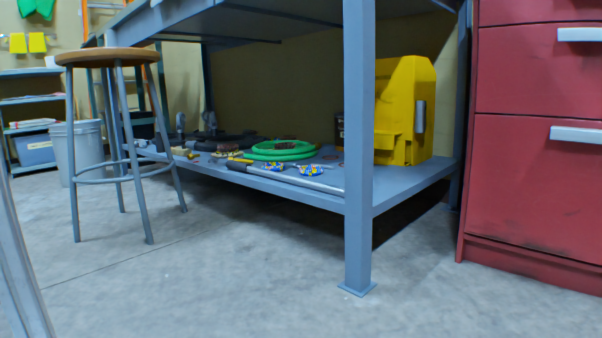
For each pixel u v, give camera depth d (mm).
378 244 946
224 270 837
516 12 596
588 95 537
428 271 790
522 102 627
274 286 759
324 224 1105
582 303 601
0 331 567
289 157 1204
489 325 583
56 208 1360
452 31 1109
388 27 1281
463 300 667
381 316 638
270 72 1840
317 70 1591
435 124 1229
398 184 862
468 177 757
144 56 949
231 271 831
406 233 1010
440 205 1236
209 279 797
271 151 1219
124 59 1152
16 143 1981
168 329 617
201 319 648
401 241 958
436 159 1146
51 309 663
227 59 2114
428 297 688
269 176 956
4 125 2143
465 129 1105
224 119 2284
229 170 1103
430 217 1126
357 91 613
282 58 1748
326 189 800
